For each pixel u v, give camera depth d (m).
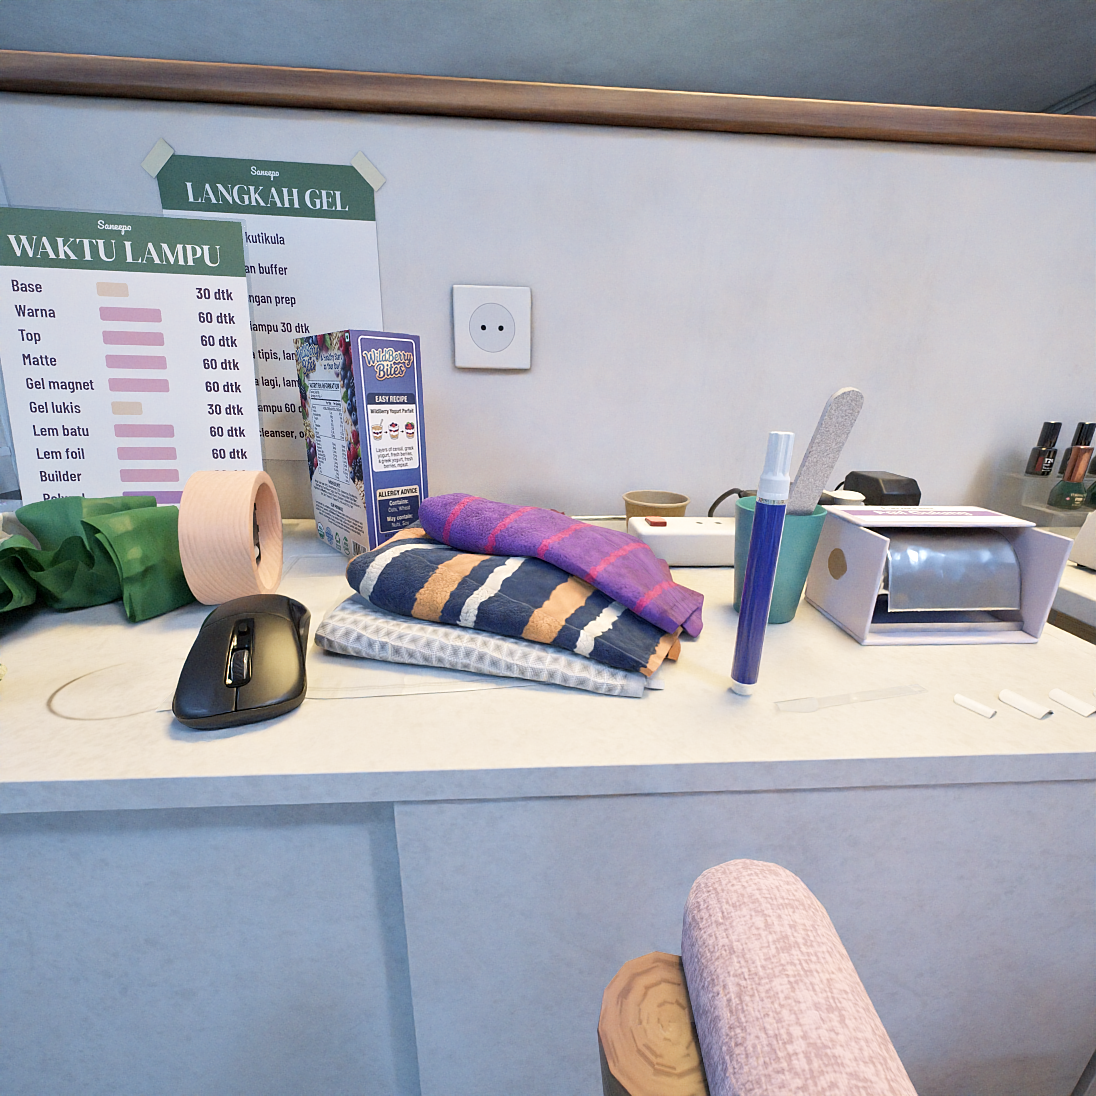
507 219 0.547
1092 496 0.588
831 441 0.317
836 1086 0.071
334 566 0.478
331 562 0.488
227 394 0.496
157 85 0.482
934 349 0.617
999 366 0.628
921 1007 0.320
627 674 0.298
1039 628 0.362
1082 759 0.260
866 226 0.571
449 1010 0.294
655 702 0.289
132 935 0.285
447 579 0.323
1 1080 0.314
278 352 0.572
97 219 0.460
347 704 0.281
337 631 0.317
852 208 0.564
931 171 0.558
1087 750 0.259
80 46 3.122
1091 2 2.578
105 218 0.461
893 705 0.292
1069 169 0.566
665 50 3.032
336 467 0.477
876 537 0.342
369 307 0.563
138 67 0.477
